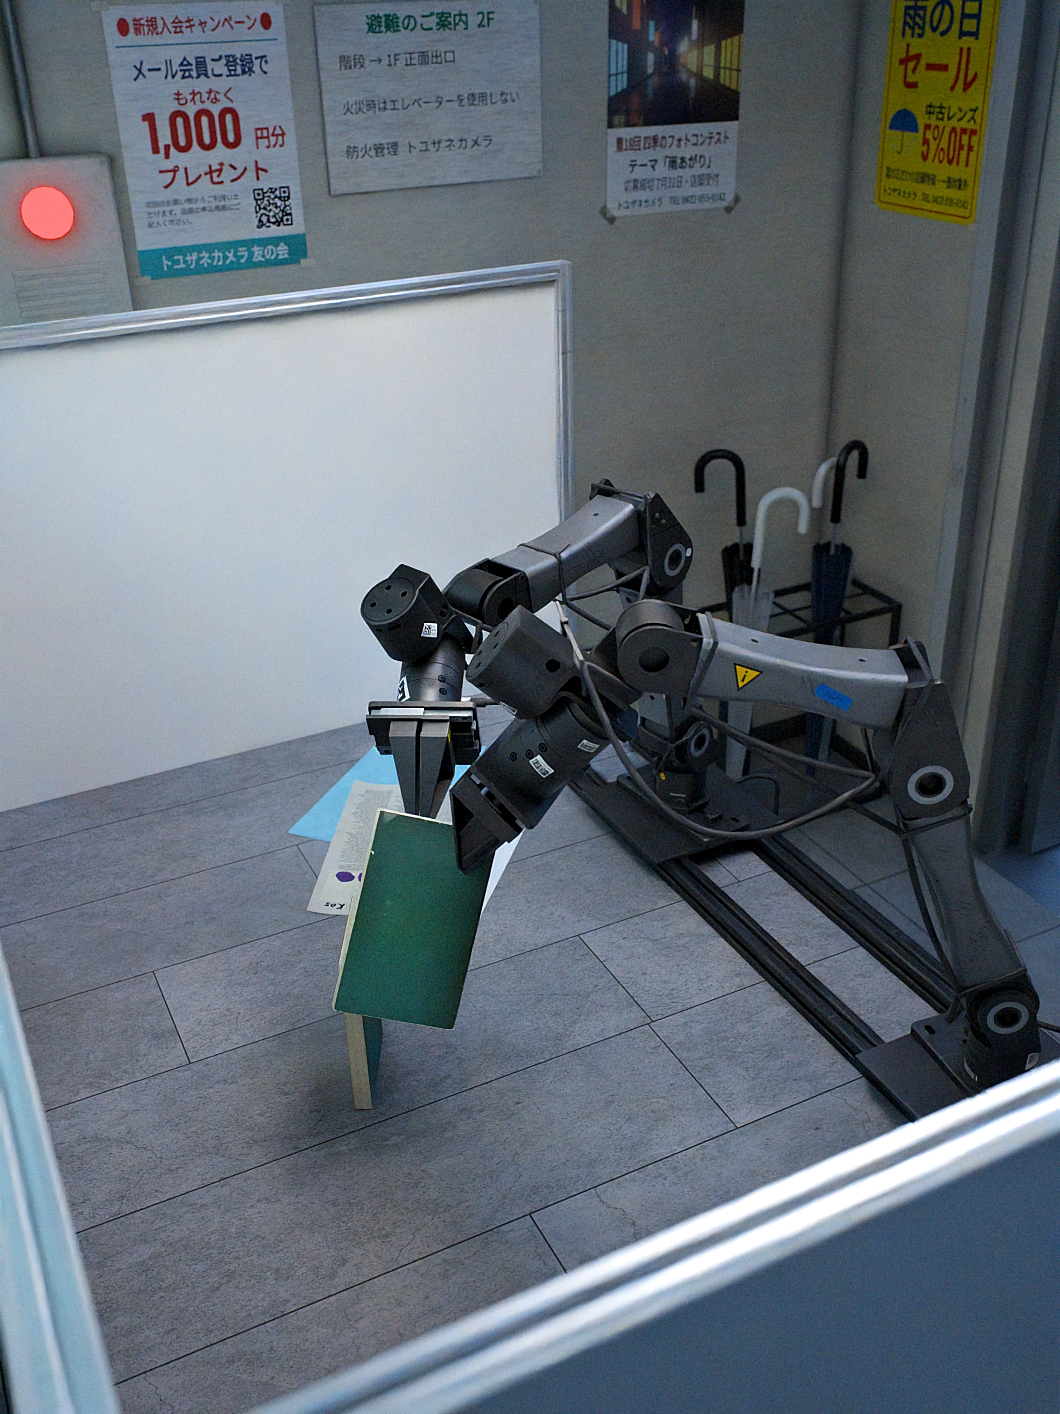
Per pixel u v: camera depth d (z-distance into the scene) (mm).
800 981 1480
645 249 2769
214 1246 1229
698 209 2785
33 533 1747
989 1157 467
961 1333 506
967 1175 462
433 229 2559
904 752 1114
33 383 1673
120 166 2280
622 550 1482
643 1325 414
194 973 1567
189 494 1817
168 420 1764
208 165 2339
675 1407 441
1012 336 2591
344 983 1216
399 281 1817
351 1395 396
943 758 1117
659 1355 425
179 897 1697
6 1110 504
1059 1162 486
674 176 2730
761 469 3128
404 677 1336
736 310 2924
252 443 1826
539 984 1534
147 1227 1250
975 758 2972
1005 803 2971
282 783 1930
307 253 2475
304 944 1608
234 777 1948
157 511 1807
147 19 2208
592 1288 426
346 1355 1128
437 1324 1152
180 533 1833
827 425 3159
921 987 1494
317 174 2425
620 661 1092
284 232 2441
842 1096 1371
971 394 2608
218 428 1797
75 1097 1398
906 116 2716
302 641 1980
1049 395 2589
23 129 2173
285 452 1852
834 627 3033
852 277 2971
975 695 2925
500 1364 402
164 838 1815
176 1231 1245
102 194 2239
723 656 1087
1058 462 2612
